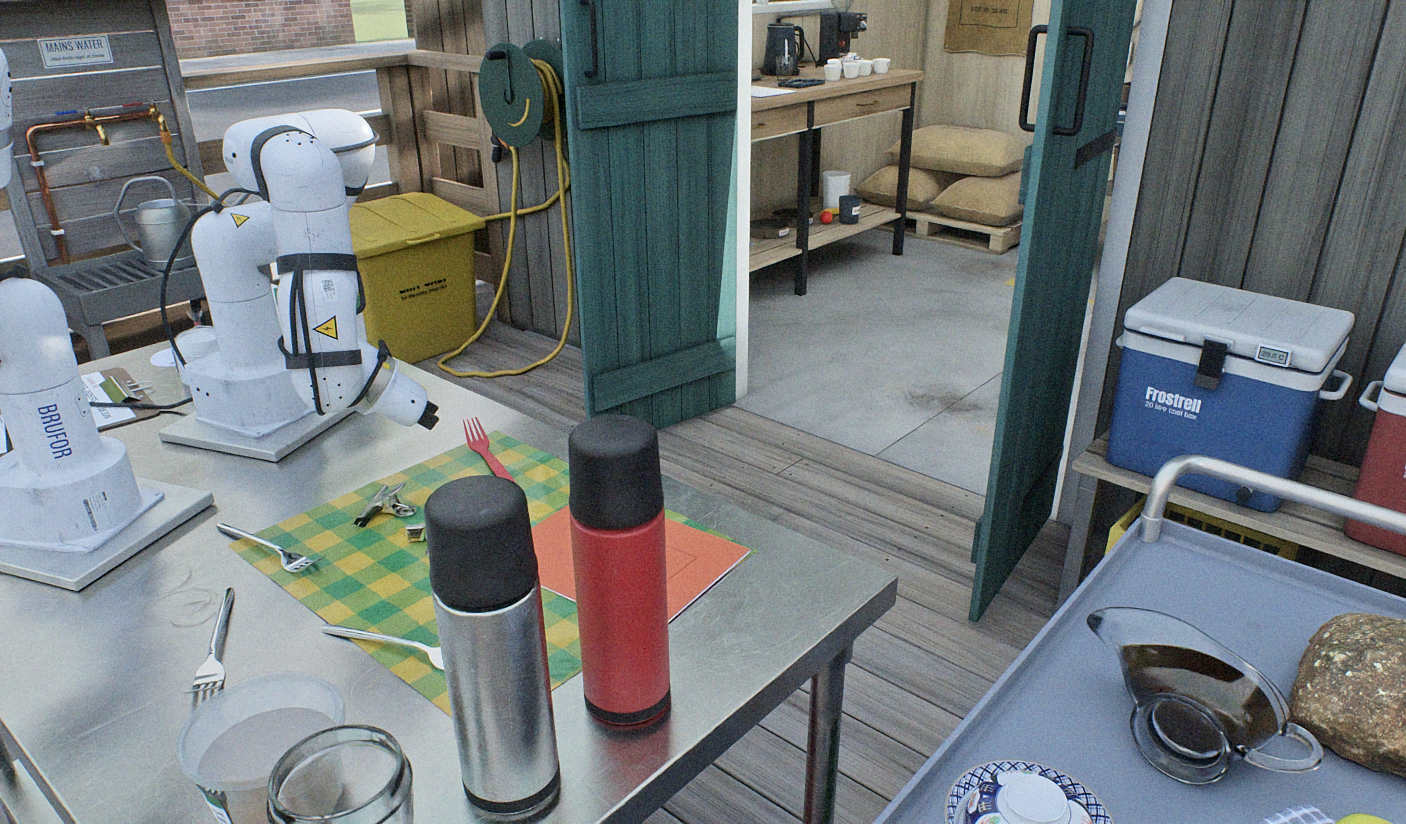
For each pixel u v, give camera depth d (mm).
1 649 932
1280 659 942
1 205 3094
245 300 1266
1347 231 2078
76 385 1044
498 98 3414
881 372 3722
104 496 1069
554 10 3365
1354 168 2030
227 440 1291
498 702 709
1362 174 2025
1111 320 2481
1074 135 1864
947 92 5824
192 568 1055
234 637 951
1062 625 983
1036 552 2640
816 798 1167
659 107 2792
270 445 1279
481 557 656
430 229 3640
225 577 1041
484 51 4362
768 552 1090
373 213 3711
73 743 823
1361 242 2068
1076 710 881
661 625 825
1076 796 700
